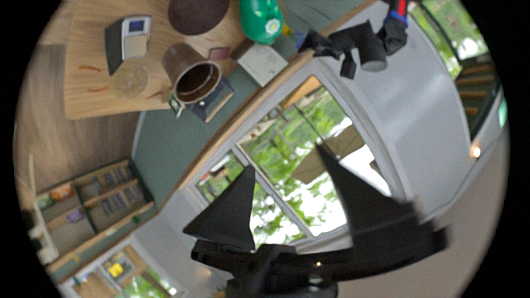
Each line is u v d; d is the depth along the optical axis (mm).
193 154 975
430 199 457
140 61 259
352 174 53
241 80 710
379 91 492
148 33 204
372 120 538
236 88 732
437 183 423
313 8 468
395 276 409
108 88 227
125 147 1289
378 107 515
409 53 355
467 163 269
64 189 487
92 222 697
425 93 376
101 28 96
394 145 522
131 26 152
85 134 633
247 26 329
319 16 475
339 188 51
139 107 393
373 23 385
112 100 267
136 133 1284
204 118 636
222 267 76
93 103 207
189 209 1220
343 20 439
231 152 7711
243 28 347
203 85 430
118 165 1289
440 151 391
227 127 756
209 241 84
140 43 209
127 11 116
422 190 481
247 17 296
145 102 402
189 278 1270
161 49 283
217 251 75
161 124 1042
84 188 833
